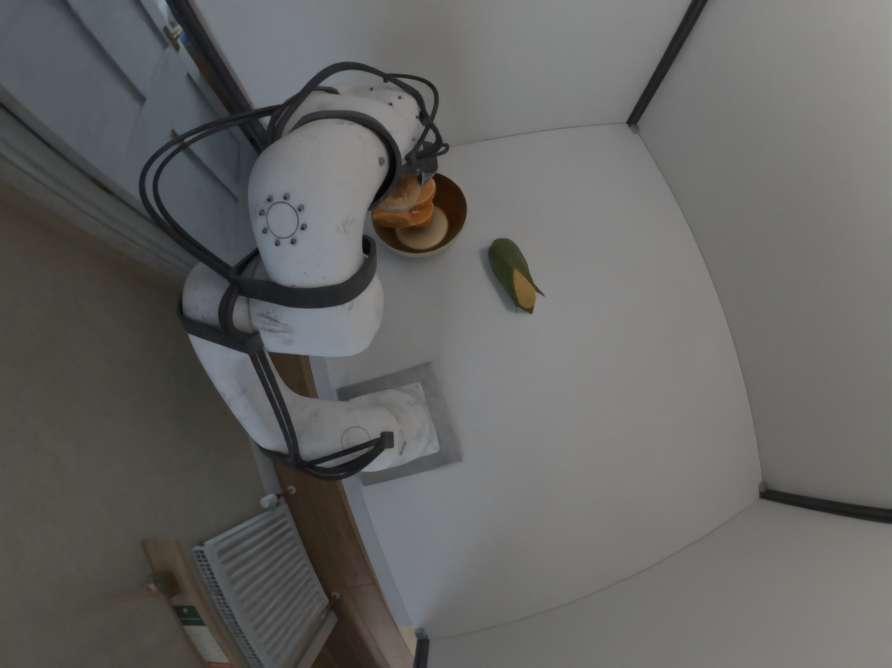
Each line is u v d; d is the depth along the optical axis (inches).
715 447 25.41
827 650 5.24
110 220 25.38
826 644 5.65
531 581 23.46
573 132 31.06
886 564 6.40
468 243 28.57
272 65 16.23
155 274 37.29
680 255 28.71
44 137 13.60
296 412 14.84
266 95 18.29
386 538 24.14
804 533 15.46
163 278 39.05
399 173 10.26
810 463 18.48
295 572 43.88
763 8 10.64
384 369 26.62
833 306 15.36
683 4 15.90
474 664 18.05
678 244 28.92
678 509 24.43
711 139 22.26
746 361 25.90
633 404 26.20
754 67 14.56
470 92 24.17
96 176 22.13
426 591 23.27
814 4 6.79
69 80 14.35
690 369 26.74
